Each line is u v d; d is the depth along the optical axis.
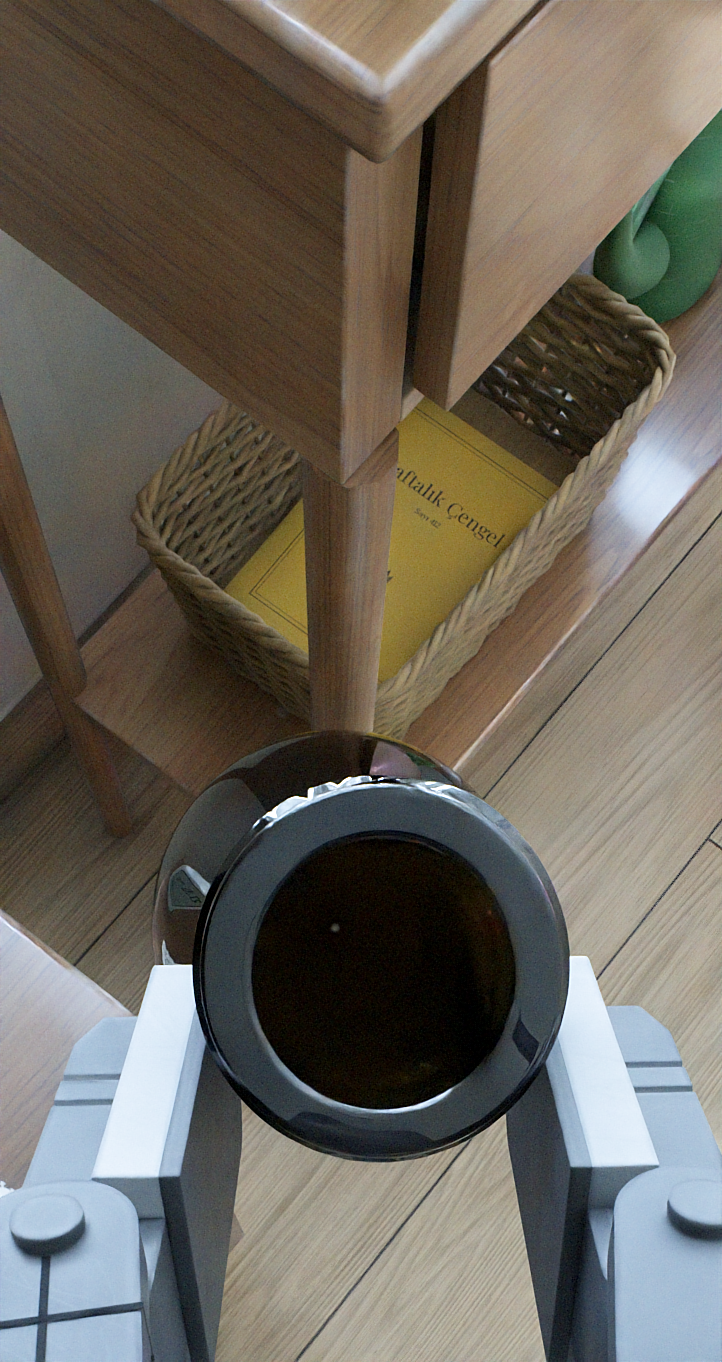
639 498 0.890
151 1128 0.088
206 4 0.297
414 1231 1.014
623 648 1.111
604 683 1.104
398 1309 1.002
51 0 0.343
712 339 0.916
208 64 0.326
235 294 0.391
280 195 0.346
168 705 0.844
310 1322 0.997
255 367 0.414
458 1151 1.027
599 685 1.103
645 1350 0.068
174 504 0.762
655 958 1.064
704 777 1.095
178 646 0.851
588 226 0.426
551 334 0.819
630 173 0.427
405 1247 1.011
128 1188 0.084
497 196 0.362
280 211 0.351
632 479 0.893
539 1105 0.099
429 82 0.297
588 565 0.879
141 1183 0.084
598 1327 0.083
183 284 0.404
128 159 0.374
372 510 0.452
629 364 0.804
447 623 0.735
